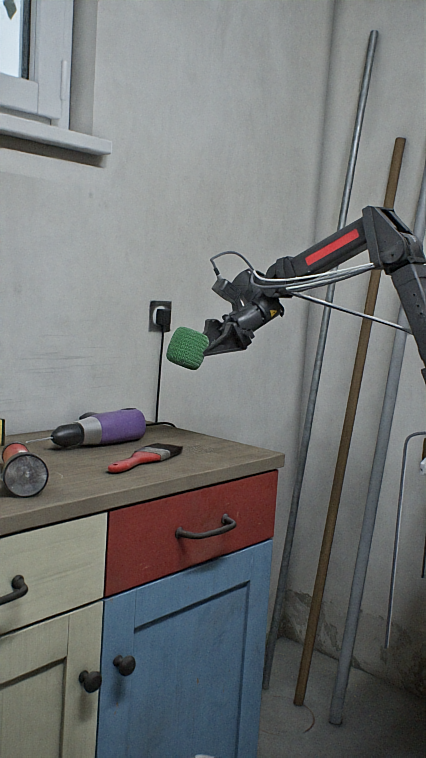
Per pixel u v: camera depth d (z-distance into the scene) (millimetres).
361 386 2266
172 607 1372
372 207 1381
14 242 1535
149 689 1365
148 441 1603
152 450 1446
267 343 2231
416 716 2088
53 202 1594
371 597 2281
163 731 1411
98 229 1695
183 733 1457
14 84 1549
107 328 1753
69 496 1172
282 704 2101
